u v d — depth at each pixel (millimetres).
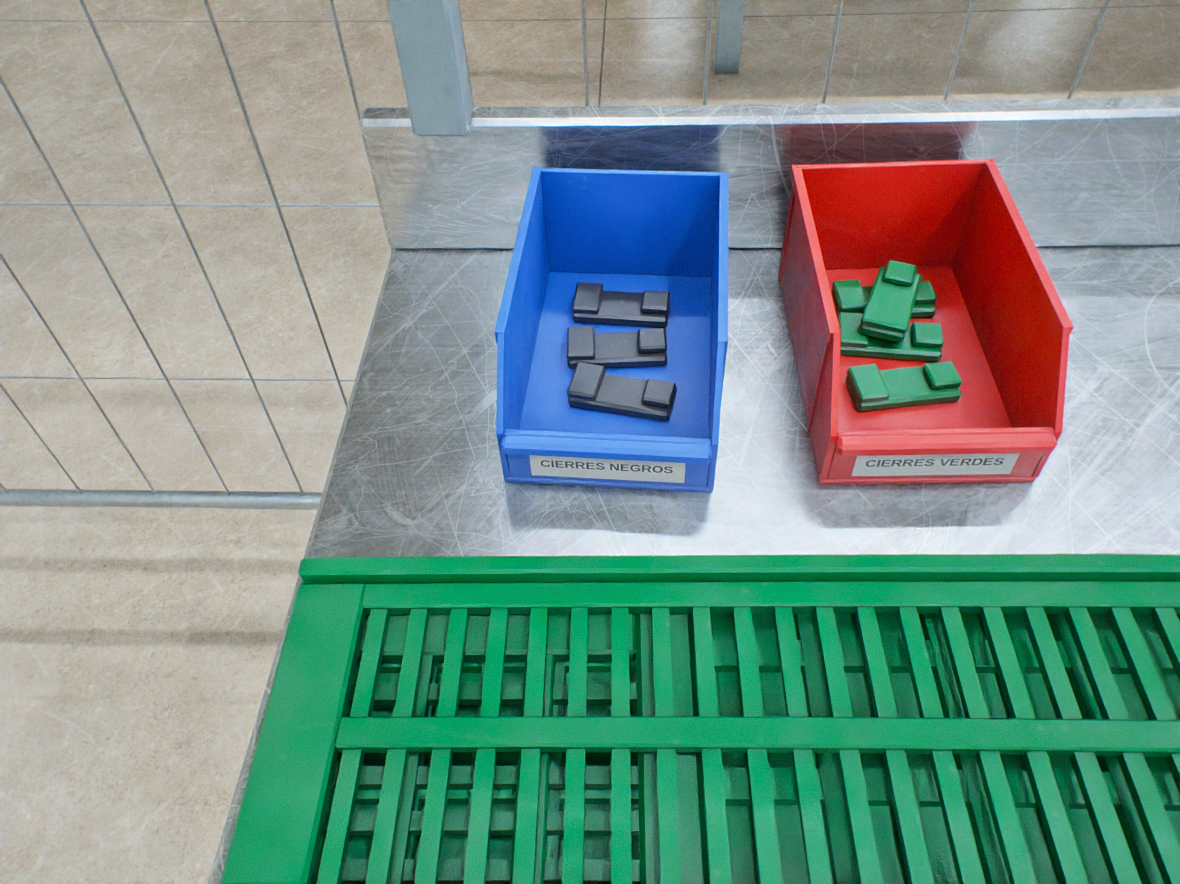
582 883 324
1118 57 2378
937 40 2471
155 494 1269
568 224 545
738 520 453
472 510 462
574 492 467
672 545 444
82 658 1373
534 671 375
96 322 1853
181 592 1440
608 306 540
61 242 2024
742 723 355
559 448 438
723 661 393
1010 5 2578
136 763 1268
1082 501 454
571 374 515
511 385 461
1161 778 357
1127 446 475
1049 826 331
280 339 1805
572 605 393
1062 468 467
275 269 1944
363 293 1886
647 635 391
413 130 515
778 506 457
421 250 597
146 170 2194
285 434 1645
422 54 480
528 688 370
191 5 2739
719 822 335
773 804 354
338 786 348
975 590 391
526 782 346
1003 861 339
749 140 528
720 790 342
